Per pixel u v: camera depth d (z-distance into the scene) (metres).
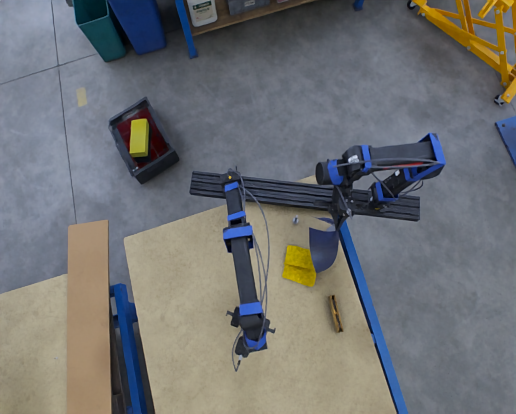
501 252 2.216
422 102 2.505
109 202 2.412
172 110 2.571
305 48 2.658
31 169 2.501
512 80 2.463
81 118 2.588
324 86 2.568
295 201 1.420
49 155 2.523
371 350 1.292
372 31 2.673
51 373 1.506
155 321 1.349
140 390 1.646
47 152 2.530
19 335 1.552
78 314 1.553
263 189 1.439
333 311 1.294
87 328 1.537
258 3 2.489
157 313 1.356
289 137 2.477
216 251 1.408
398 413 1.368
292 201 1.421
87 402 1.460
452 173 2.362
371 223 2.300
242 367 1.295
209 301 1.360
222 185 1.317
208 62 2.662
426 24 2.671
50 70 2.709
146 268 1.402
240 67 2.638
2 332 1.558
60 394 1.483
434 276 2.197
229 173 1.313
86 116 2.590
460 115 2.467
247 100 2.565
